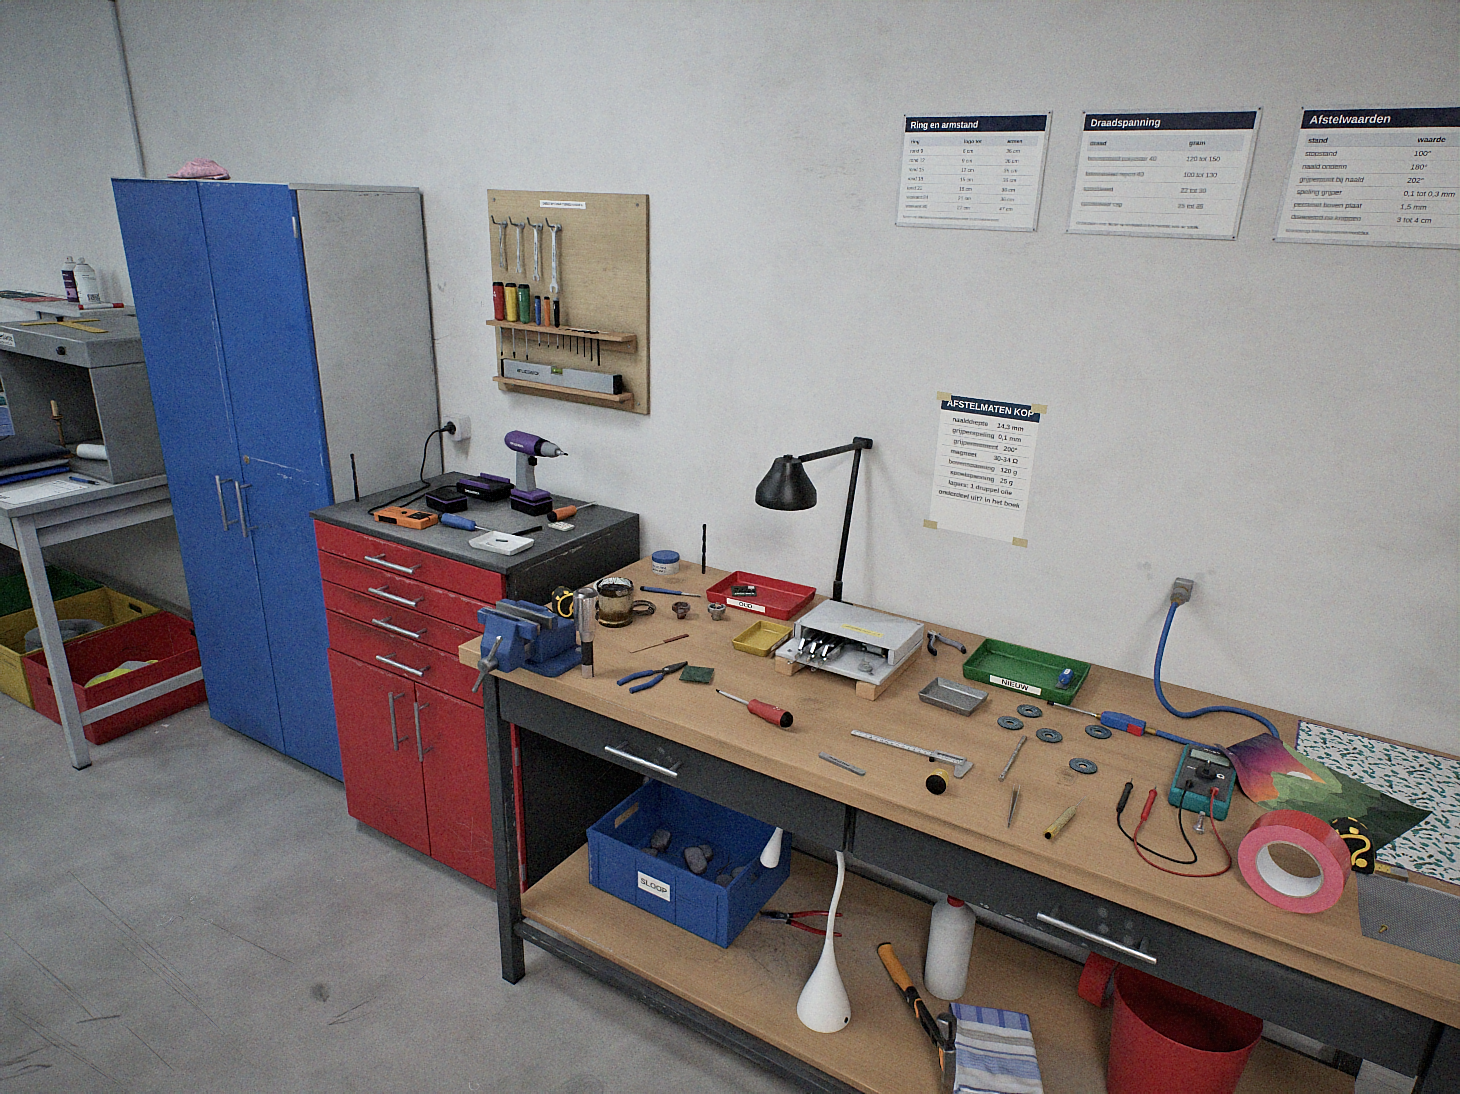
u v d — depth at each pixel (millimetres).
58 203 3681
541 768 2439
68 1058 2105
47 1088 2035
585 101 2320
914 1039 1967
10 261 4000
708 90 2144
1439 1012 1203
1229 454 1801
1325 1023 1313
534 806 2447
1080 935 1423
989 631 2158
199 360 2750
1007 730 1762
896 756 1669
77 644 3508
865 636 1940
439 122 2579
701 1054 2157
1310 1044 2042
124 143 3350
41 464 3040
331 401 2560
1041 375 1940
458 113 2536
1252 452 1780
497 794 2147
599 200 2362
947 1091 1855
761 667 1970
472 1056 2136
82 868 2681
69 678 3034
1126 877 1385
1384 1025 1272
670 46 2163
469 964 2387
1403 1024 1259
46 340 2976
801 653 1917
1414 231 1564
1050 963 2175
